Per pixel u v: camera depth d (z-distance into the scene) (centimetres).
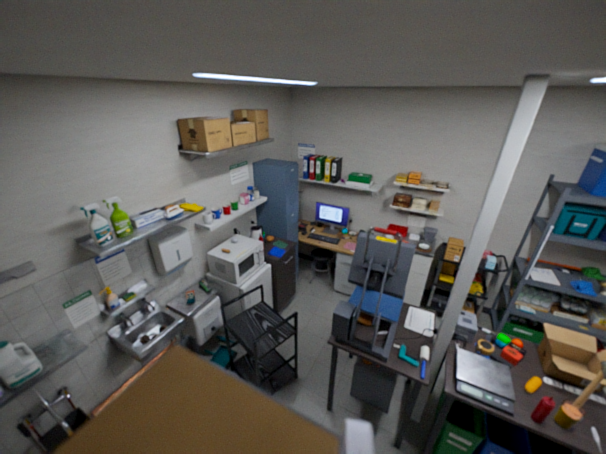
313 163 344.4
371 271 182.1
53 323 168.2
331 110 332.8
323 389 253.6
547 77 110.7
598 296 240.3
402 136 306.6
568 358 181.6
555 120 241.9
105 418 45.6
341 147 345.7
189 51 57.4
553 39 42.5
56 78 144.5
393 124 306.0
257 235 308.4
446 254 295.1
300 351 290.8
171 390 50.0
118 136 177.9
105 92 165.9
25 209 145.1
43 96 141.5
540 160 257.9
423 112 287.5
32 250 151.6
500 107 256.2
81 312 181.1
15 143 136.2
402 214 343.1
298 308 349.1
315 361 280.1
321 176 352.6
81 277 176.5
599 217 222.0
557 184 248.0
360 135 328.3
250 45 49.7
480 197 294.2
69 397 177.1
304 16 30.9
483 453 175.8
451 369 175.4
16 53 62.2
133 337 208.7
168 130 208.5
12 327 150.9
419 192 322.4
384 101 301.0
